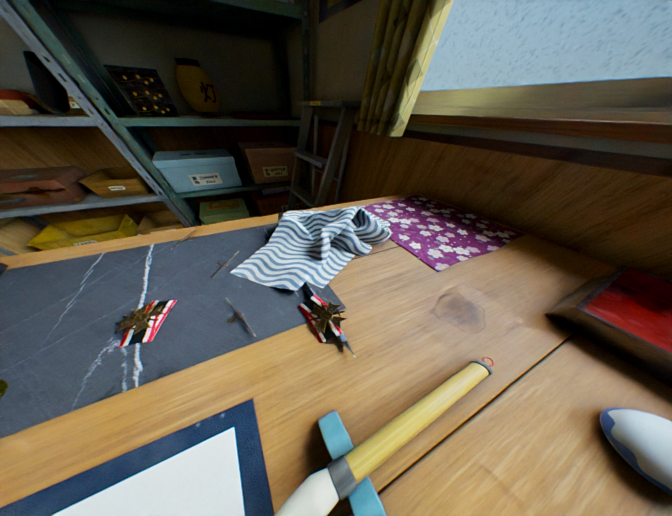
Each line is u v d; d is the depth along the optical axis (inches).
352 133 29.70
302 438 5.48
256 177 44.40
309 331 8.12
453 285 10.53
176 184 38.47
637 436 5.10
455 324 8.58
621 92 12.28
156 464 4.94
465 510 4.56
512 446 5.46
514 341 8.01
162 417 5.76
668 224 10.53
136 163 32.41
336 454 4.74
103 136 37.38
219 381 6.55
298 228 13.08
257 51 36.09
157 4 26.13
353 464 4.48
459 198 19.64
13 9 18.81
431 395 5.92
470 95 18.82
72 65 22.45
